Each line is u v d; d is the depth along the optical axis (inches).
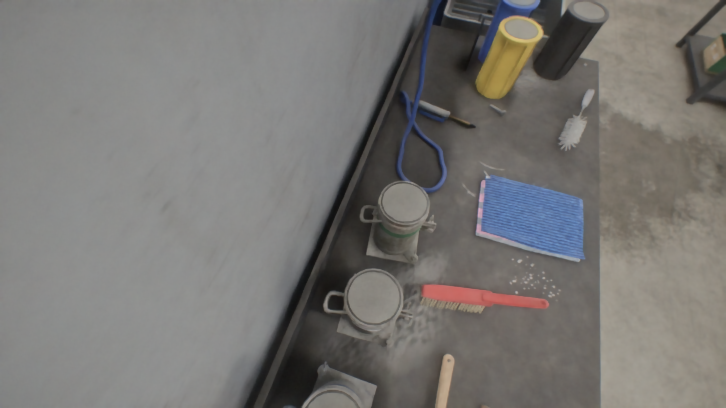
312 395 18.57
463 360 26.83
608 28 99.83
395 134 38.13
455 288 27.27
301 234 25.32
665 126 81.17
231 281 16.04
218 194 12.62
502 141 37.88
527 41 33.54
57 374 8.18
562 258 31.17
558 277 30.28
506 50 35.18
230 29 10.40
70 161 6.89
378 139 37.47
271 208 18.05
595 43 96.28
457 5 60.79
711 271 63.47
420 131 37.56
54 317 7.63
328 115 22.69
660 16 103.20
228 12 10.08
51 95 6.18
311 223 27.17
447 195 34.30
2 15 5.19
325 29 17.63
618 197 71.08
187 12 8.60
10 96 5.60
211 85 10.35
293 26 14.21
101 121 7.27
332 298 29.05
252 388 25.36
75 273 7.80
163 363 12.55
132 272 9.56
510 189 34.04
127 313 9.87
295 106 16.96
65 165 6.82
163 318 11.67
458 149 37.22
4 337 6.70
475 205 33.78
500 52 35.85
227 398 20.62
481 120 39.37
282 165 17.69
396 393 25.64
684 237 66.84
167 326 12.06
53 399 8.29
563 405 25.42
